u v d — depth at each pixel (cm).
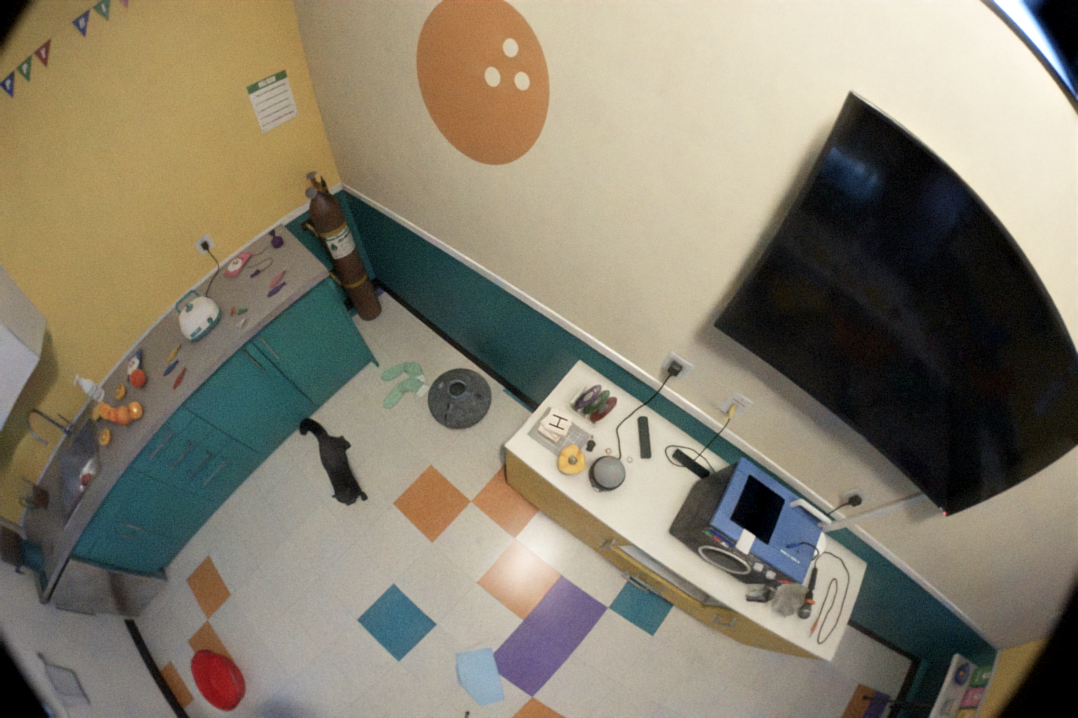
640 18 44.2
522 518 168.8
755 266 57.0
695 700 108.5
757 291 59.7
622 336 109.4
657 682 117.5
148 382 100.6
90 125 45.7
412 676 117.8
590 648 130.6
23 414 46.0
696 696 109.8
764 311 61.1
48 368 61.4
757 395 84.7
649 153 63.9
